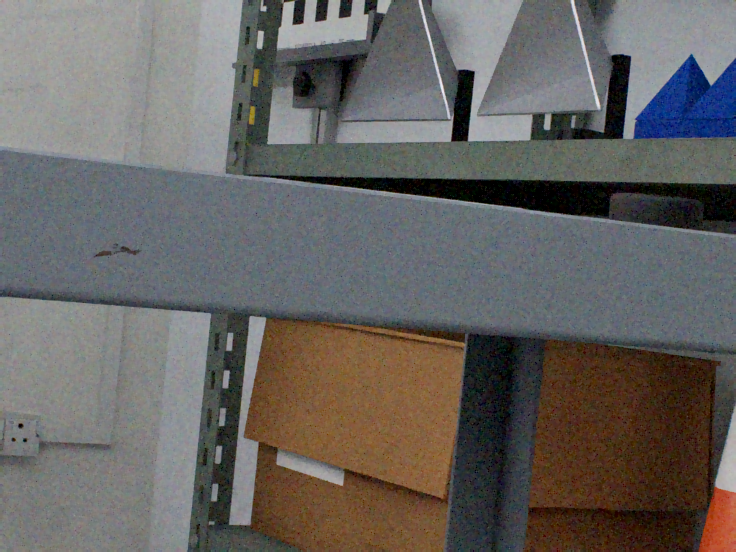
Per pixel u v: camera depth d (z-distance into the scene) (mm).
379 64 1659
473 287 459
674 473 1549
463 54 2170
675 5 1816
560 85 1437
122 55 2835
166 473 2860
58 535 2826
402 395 1521
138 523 2892
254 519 1752
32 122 2769
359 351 1594
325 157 1574
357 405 1580
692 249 493
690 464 1559
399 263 448
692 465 1560
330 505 1628
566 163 1251
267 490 1734
